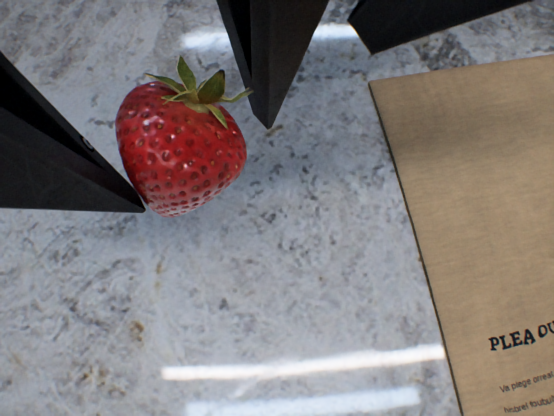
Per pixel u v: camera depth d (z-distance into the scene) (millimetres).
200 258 236
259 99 127
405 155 247
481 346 213
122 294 231
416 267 231
